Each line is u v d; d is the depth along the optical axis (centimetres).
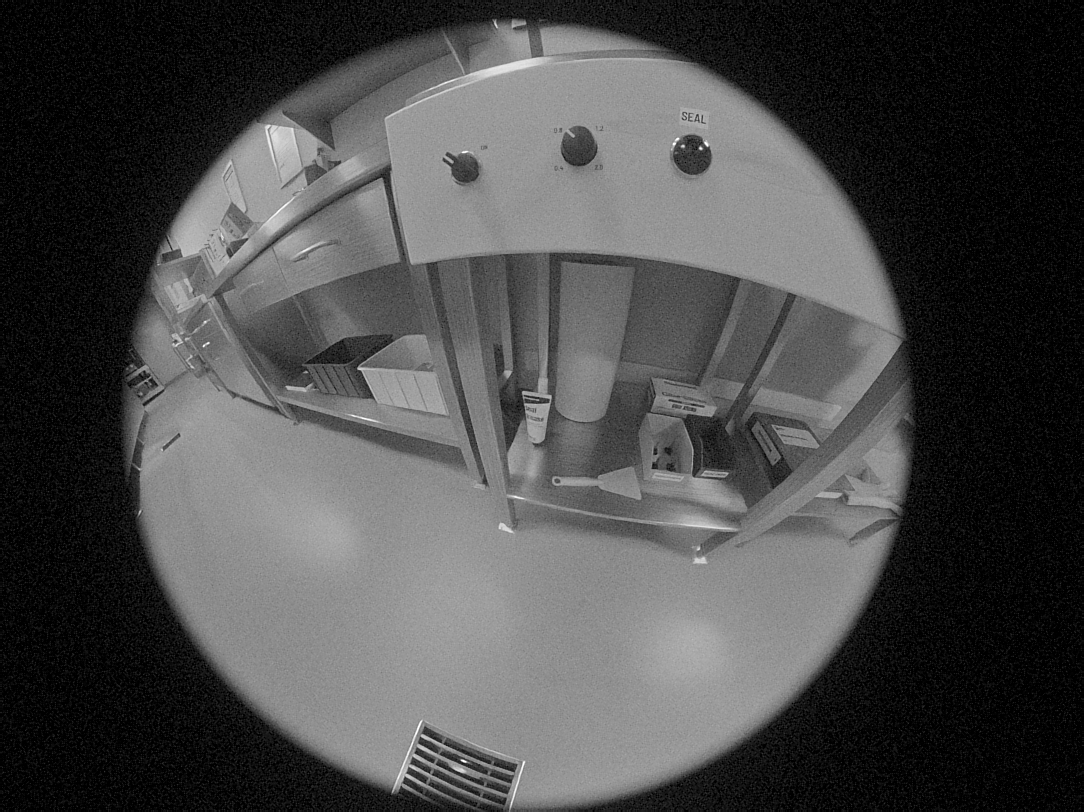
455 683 34.8
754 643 30.8
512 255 69.0
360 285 90.5
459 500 74.8
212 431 112.3
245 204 63.5
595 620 45.0
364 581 52.4
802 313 46.1
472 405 33.7
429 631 43.9
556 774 19.2
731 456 46.5
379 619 44.9
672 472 46.6
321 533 62.7
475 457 67.5
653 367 78.2
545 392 80.4
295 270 38.4
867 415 14.2
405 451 92.9
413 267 33.3
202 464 84.6
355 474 83.5
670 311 65.6
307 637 37.2
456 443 65.2
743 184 8.2
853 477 34.8
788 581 38.8
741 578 44.5
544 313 70.9
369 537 63.4
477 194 14.2
